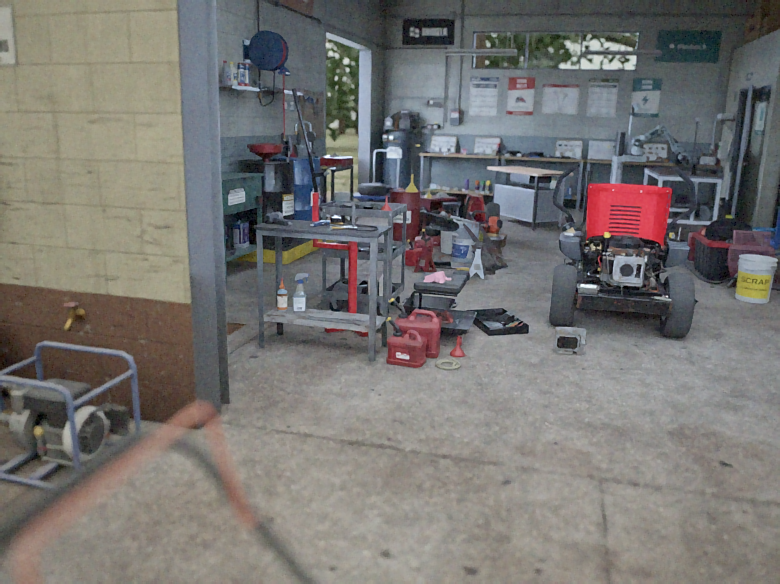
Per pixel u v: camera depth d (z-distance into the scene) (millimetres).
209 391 3087
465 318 4518
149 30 2622
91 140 2813
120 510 2378
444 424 3139
